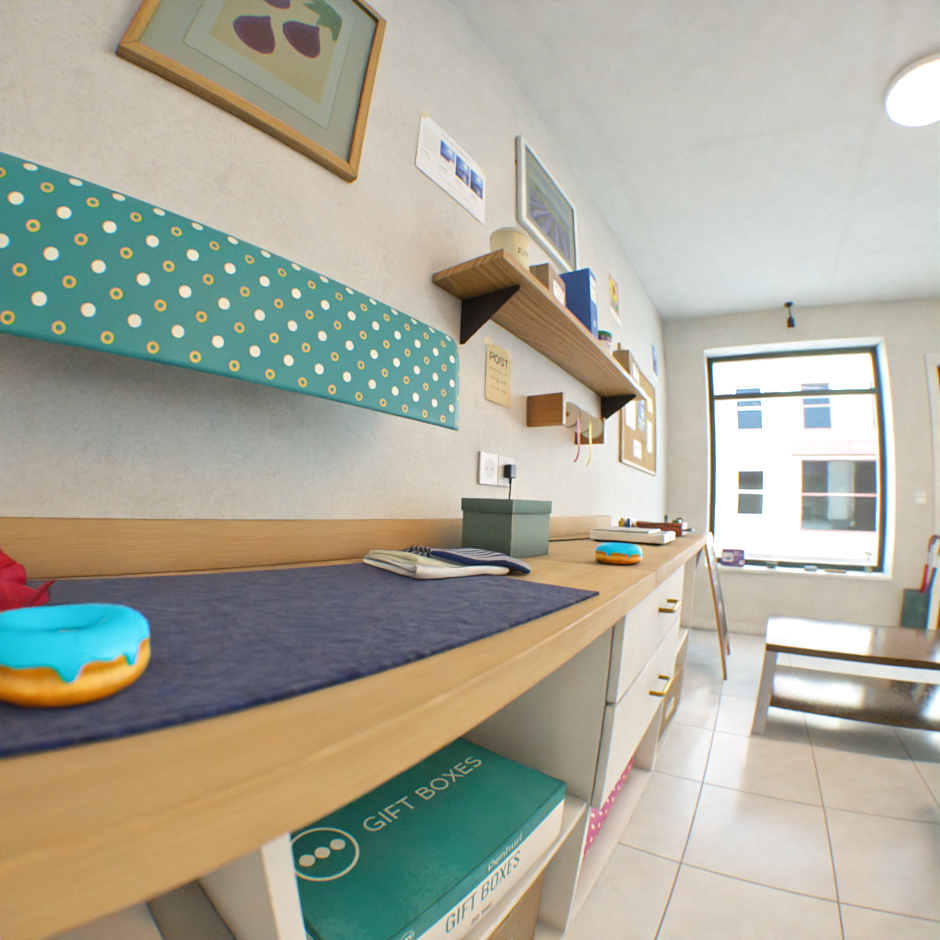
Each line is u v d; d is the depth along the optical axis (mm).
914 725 1050
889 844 712
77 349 388
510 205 1216
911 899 525
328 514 715
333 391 519
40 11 245
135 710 152
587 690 647
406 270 851
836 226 1706
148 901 228
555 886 640
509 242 894
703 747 1449
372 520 770
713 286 2669
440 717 217
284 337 458
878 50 733
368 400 567
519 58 1150
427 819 460
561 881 634
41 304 251
